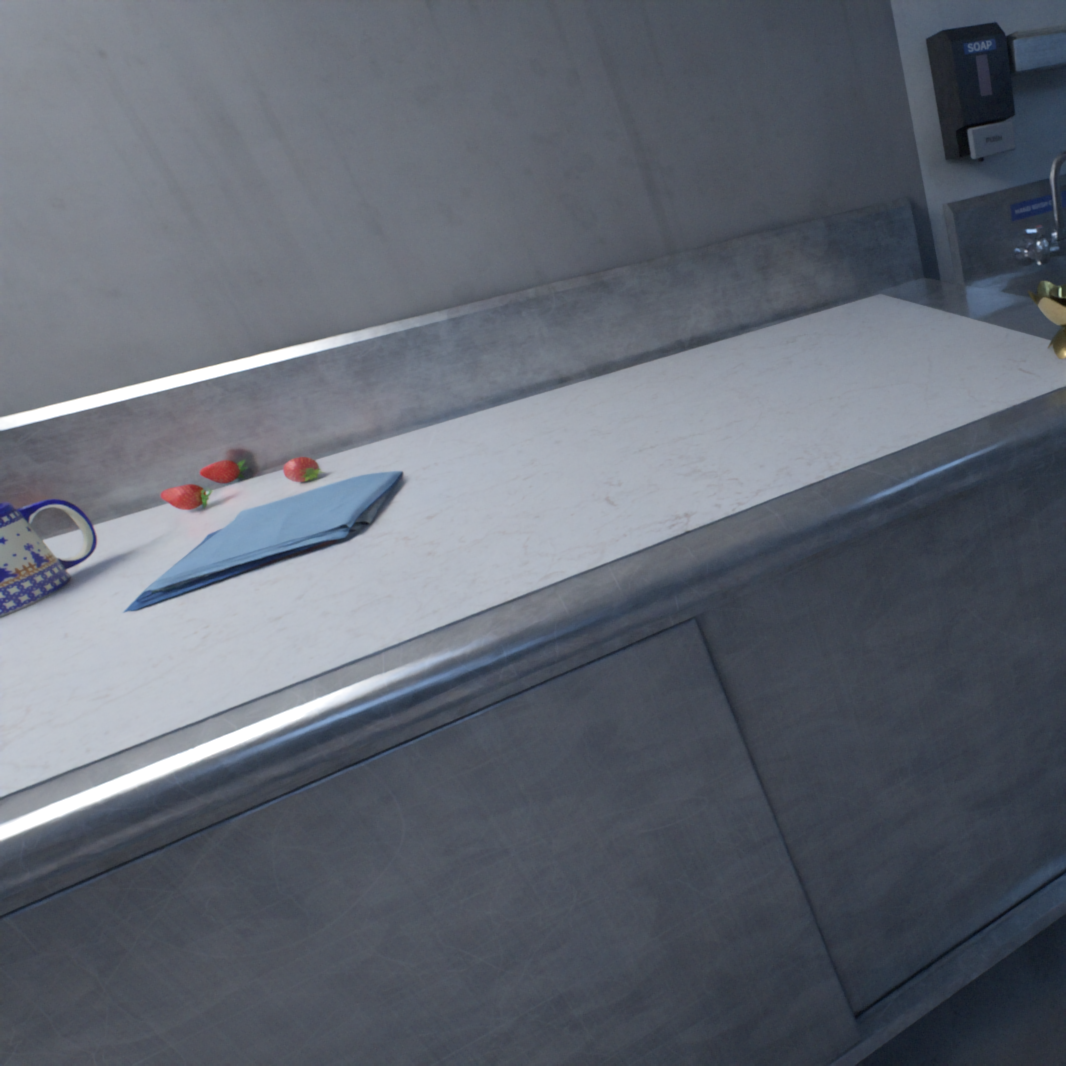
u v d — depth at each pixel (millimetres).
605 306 1122
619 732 551
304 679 446
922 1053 913
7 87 804
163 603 608
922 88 1280
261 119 905
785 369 917
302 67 908
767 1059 733
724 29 1110
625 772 563
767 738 645
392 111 960
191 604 593
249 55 883
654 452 715
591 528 572
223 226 918
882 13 1211
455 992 552
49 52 810
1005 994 956
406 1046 546
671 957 638
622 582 484
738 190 1189
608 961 608
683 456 687
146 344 917
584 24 1027
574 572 506
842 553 624
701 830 612
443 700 440
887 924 793
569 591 485
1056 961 981
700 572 495
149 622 576
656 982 638
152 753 407
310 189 945
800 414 734
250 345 964
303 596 562
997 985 968
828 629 641
